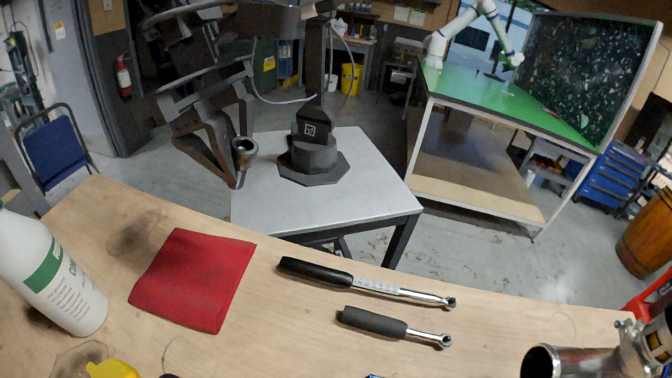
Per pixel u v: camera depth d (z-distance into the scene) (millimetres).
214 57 171
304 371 266
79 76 1383
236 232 417
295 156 656
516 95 1846
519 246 1715
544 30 1831
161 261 339
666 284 1261
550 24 1714
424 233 1722
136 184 1725
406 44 3140
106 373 182
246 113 236
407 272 1457
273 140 811
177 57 170
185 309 280
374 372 273
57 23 1049
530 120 1254
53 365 170
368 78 3980
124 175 1789
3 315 171
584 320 329
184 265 344
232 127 257
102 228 364
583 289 1410
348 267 394
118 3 1290
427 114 1361
